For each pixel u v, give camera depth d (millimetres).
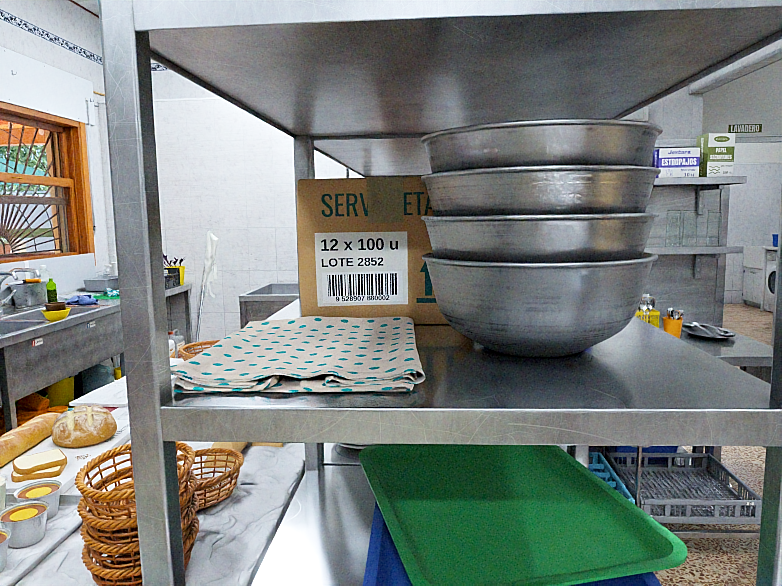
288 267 5285
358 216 797
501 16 444
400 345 620
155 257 475
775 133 5466
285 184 5191
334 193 794
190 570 970
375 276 809
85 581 943
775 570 463
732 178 2536
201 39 488
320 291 811
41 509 1072
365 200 794
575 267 535
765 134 5473
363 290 812
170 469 498
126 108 450
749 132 5480
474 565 692
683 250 2589
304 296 812
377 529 782
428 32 481
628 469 2904
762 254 8373
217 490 1235
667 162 2616
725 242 2798
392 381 519
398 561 741
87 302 4050
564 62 584
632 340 695
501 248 556
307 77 630
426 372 571
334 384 516
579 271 538
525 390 507
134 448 485
